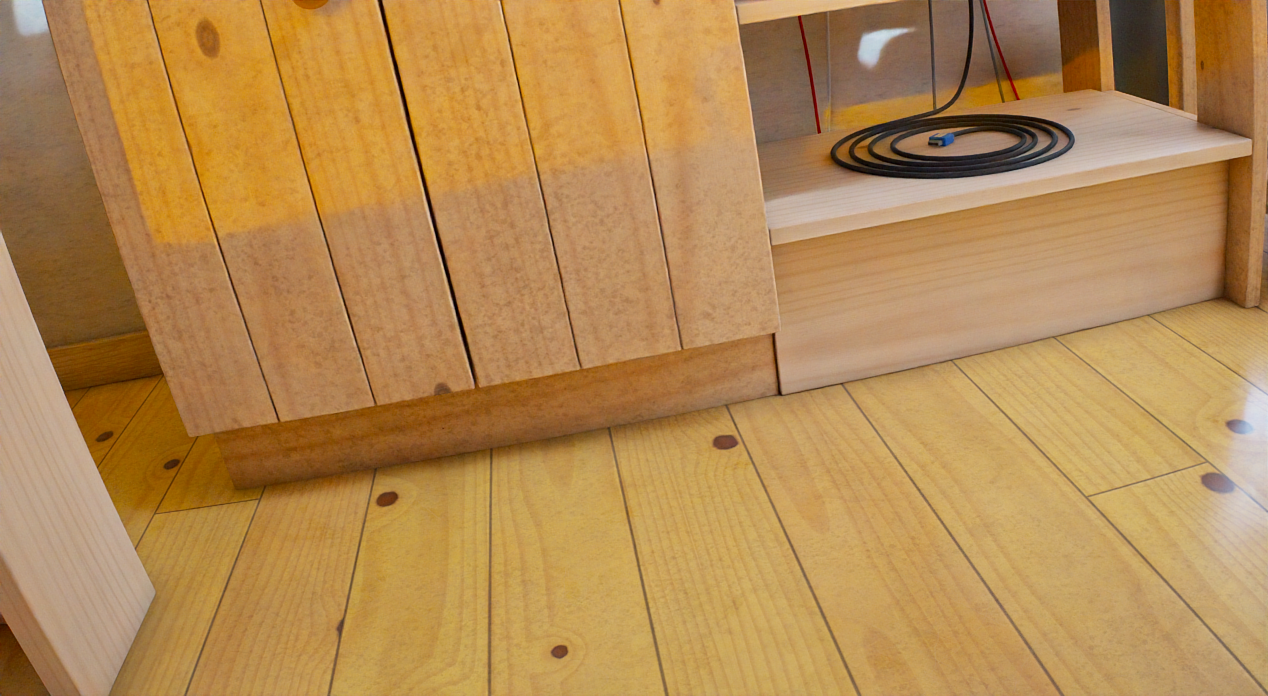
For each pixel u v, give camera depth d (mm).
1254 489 676
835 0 815
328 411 890
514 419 979
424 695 657
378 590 787
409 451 984
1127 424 806
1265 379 816
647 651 666
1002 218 936
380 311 859
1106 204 939
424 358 878
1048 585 641
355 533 876
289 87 787
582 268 859
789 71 1269
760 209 851
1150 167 888
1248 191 910
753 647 650
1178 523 666
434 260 847
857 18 1250
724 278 871
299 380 877
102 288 1304
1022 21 1264
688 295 874
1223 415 781
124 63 768
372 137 806
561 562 786
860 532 750
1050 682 556
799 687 604
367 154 811
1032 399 882
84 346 1317
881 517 762
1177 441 764
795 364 974
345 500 935
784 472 853
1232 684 508
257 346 863
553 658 675
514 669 670
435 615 744
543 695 640
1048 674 562
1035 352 966
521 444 986
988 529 717
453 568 801
